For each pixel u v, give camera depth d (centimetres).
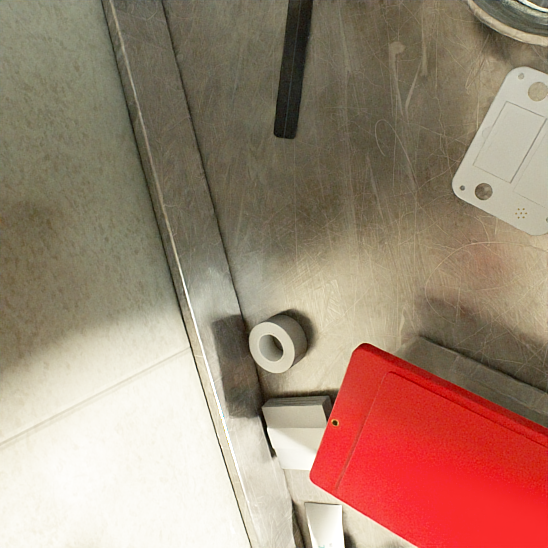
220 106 42.7
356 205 37.9
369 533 45.2
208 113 43.6
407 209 35.6
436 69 31.9
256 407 46.9
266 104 40.0
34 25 33.0
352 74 35.3
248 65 40.0
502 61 29.5
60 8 35.1
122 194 38.4
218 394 42.5
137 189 39.9
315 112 37.8
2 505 26.7
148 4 41.5
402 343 38.5
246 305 46.6
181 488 39.1
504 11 26.1
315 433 43.3
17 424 28.4
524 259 31.8
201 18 41.4
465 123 31.8
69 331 32.6
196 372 42.8
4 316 28.8
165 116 41.7
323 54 36.2
